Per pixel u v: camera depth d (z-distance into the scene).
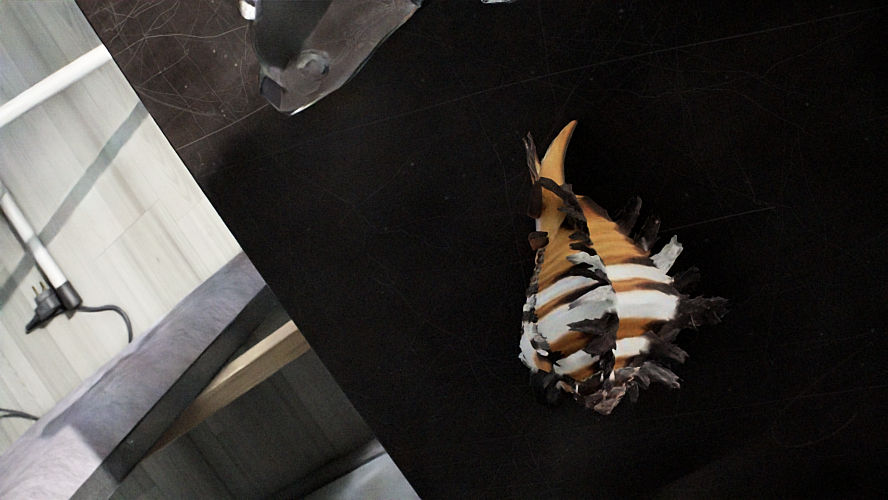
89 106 1.516
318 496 1.427
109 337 1.666
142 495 1.771
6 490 0.995
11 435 1.883
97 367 1.705
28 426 1.849
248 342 1.539
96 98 1.505
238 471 1.645
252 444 1.610
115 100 1.491
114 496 1.807
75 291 1.650
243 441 1.616
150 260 1.568
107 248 1.599
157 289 1.582
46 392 1.789
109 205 1.566
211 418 1.629
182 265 1.543
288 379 1.531
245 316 1.302
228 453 1.640
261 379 1.137
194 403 1.190
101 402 1.112
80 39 1.480
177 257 1.542
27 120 1.583
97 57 1.211
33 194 1.632
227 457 1.644
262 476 1.626
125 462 1.073
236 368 1.159
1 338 1.795
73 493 1.009
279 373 1.535
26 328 1.723
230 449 1.635
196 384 1.194
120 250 1.588
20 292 1.728
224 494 1.678
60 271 1.649
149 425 1.119
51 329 1.724
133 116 1.486
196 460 1.678
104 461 1.056
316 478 1.494
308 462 1.573
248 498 1.657
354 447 1.523
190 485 1.707
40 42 1.516
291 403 1.545
